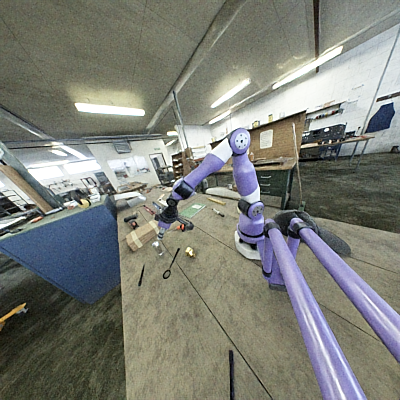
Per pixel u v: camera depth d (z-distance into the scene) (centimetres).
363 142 342.7
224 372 20.3
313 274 31.0
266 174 149.2
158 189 193.3
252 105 512.6
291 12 171.1
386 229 110.1
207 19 154.2
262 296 29.0
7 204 572.5
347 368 5.0
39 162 645.8
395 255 30.9
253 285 31.7
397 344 5.5
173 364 22.4
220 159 25.1
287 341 21.9
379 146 326.1
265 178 152.6
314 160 410.2
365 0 178.6
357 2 178.6
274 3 154.7
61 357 77.2
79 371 69.6
